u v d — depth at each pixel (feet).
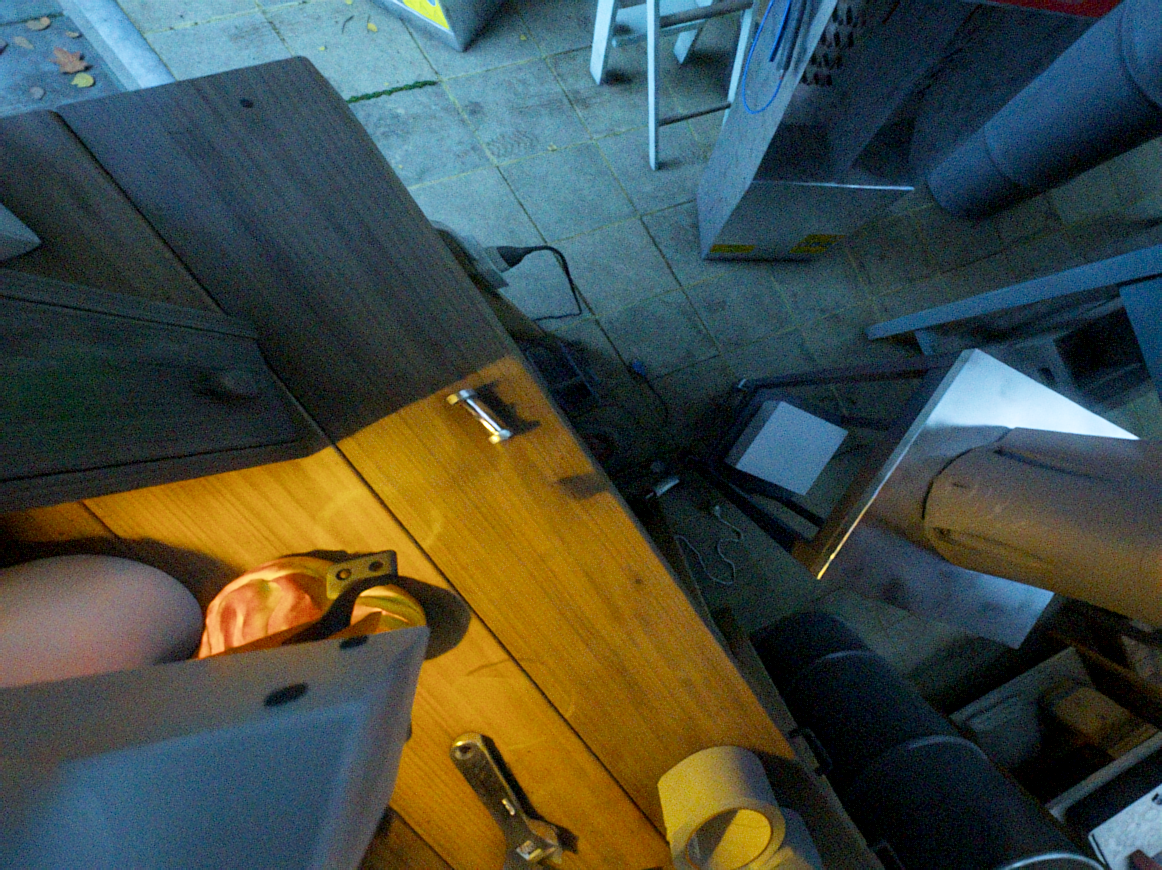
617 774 1.045
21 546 0.764
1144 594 0.877
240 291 0.794
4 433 0.435
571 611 0.982
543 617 0.970
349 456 0.858
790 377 2.729
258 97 0.771
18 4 2.770
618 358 3.783
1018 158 3.462
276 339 0.813
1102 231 4.731
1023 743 4.501
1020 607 1.496
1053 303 3.729
